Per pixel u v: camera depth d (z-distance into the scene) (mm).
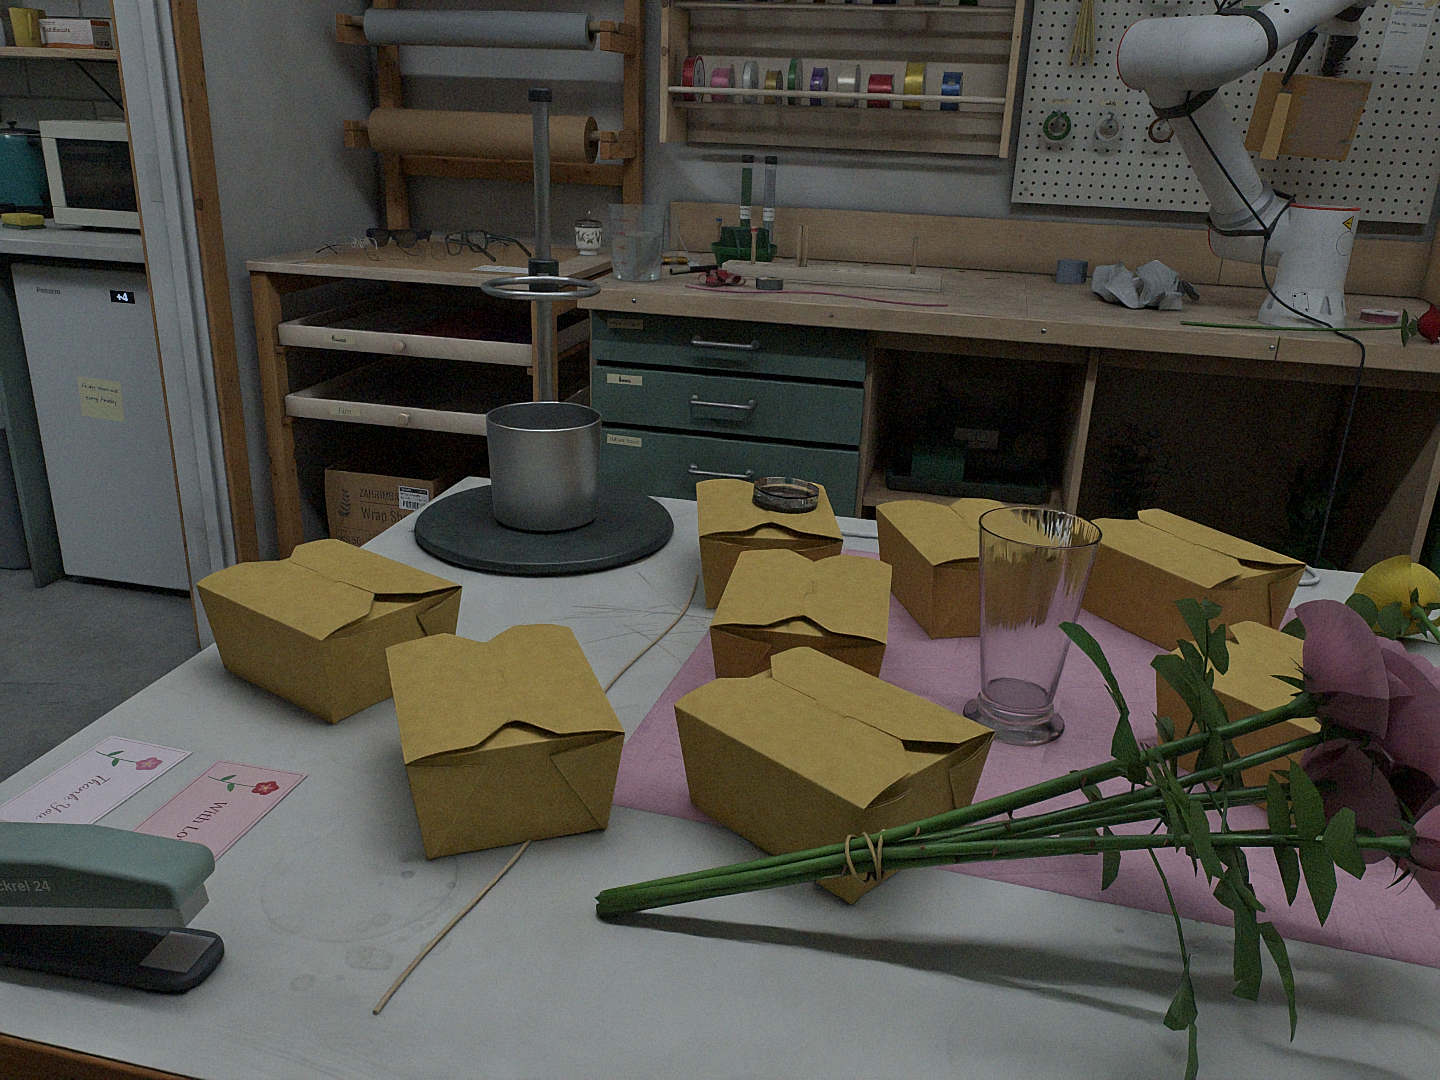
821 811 554
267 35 2526
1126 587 866
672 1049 473
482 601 888
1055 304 2287
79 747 672
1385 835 492
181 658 2685
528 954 523
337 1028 478
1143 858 607
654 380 2372
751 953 529
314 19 2686
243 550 2624
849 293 2327
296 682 714
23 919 501
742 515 893
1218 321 2161
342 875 571
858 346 2254
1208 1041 488
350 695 712
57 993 490
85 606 2933
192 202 2350
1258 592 839
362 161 2954
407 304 2963
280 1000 491
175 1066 456
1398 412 2294
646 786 655
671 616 874
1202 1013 503
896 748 570
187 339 2445
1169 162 2574
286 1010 486
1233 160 2088
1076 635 448
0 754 2276
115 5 2246
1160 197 2602
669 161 2858
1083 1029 492
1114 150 2591
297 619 695
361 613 698
